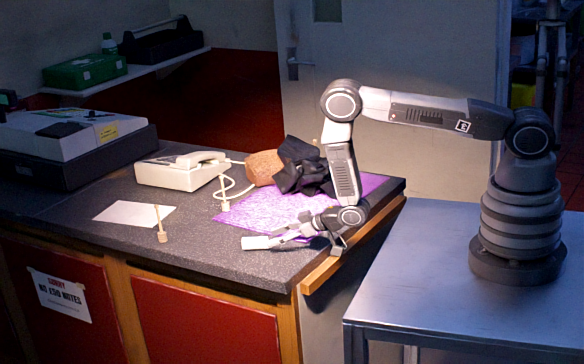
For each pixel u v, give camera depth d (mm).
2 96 2072
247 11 3159
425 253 1621
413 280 1519
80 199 2011
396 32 2735
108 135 2149
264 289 1620
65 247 1950
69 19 2875
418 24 2686
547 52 4555
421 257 1606
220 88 3438
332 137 1461
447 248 1635
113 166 2178
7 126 2110
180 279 1750
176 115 3577
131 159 2238
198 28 3339
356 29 2791
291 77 2996
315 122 3061
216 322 1749
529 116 1363
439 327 1358
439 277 1523
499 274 1470
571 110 5021
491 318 1372
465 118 1380
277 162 1976
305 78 2979
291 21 2879
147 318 1890
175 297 1785
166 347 1909
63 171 2017
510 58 3364
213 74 3420
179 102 3575
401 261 1595
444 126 1400
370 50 2811
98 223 1862
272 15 3105
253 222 1806
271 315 1637
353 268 1830
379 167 3047
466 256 1596
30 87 2785
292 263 1616
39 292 2118
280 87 3260
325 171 1936
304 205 1879
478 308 1407
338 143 1468
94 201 1993
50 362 2297
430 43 2704
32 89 2795
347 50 2848
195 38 3212
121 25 3130
